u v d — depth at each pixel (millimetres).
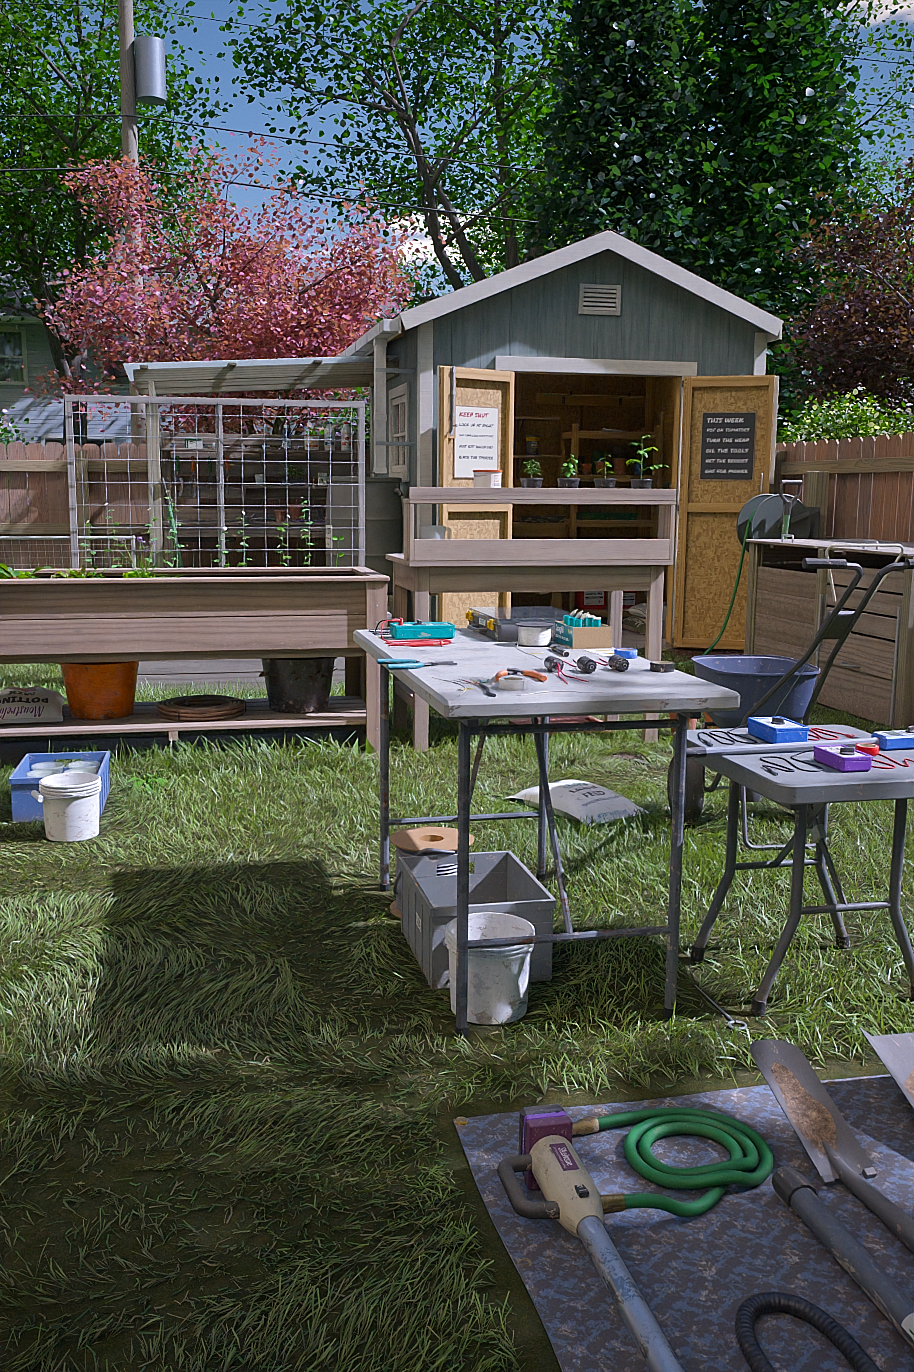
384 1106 2240
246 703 5512
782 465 8750
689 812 4066
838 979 2855
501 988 2579
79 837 3925
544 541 5241
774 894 3457
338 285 14811
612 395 10328
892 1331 1652
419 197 28812
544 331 8313
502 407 8230
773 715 3978
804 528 7920
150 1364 1583
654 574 5406
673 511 5346
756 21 18798
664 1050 2381
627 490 5283
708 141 17973
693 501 8627
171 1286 1738
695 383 8461
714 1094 2297
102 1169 2036
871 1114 2230
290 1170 2037
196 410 15171
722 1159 2076
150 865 3682
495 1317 1678
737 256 18753
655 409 10590
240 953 2974
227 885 3501
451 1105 2256
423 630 3234
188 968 2868
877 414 9910
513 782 4767
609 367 8433
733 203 18978
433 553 5144
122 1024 2550
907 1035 2332
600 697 2358
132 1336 1635
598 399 10501
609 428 10676
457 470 8069
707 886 3512
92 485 10017
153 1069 2358
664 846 3804
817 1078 2156
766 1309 1675
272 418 16139
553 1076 2371
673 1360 1501
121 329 14862
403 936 3092
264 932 3120
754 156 18481
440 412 7931
